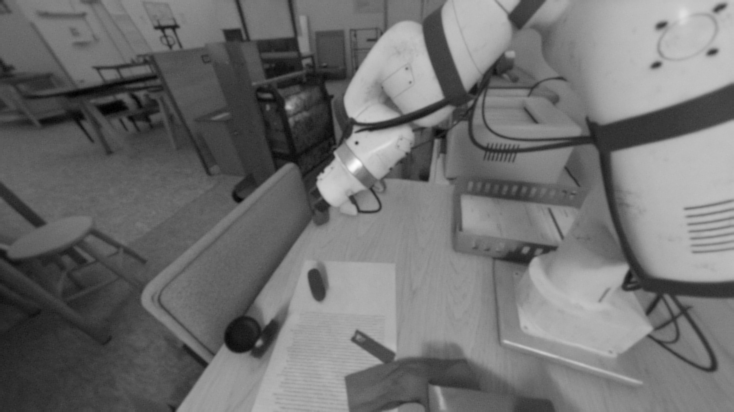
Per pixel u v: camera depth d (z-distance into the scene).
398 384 0.353
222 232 0.442
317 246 0.608
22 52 4.313
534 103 0.874
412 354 0.399
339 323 0.446
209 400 0.363
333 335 0.430
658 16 0.127
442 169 0.933
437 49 0.244
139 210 2.078
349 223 0.673
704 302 0.420
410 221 0.667
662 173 0.160
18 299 1.251
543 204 0.680
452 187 0.793
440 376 0.329
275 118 1.825
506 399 0.320
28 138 3.862
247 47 2.794
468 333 0.422
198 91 2.300
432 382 0.319
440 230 0.633
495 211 0.666
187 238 1.759
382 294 0.490
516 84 1.166
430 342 0.413
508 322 0.416
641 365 0.371
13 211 2.163
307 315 0.462
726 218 0.159
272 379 0.380
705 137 0.141
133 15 5.124
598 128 0.163
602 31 0.146
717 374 0.358
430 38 0.245
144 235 1.809
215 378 0.385
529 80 1.306
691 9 0.121
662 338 0.400
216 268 0.424
